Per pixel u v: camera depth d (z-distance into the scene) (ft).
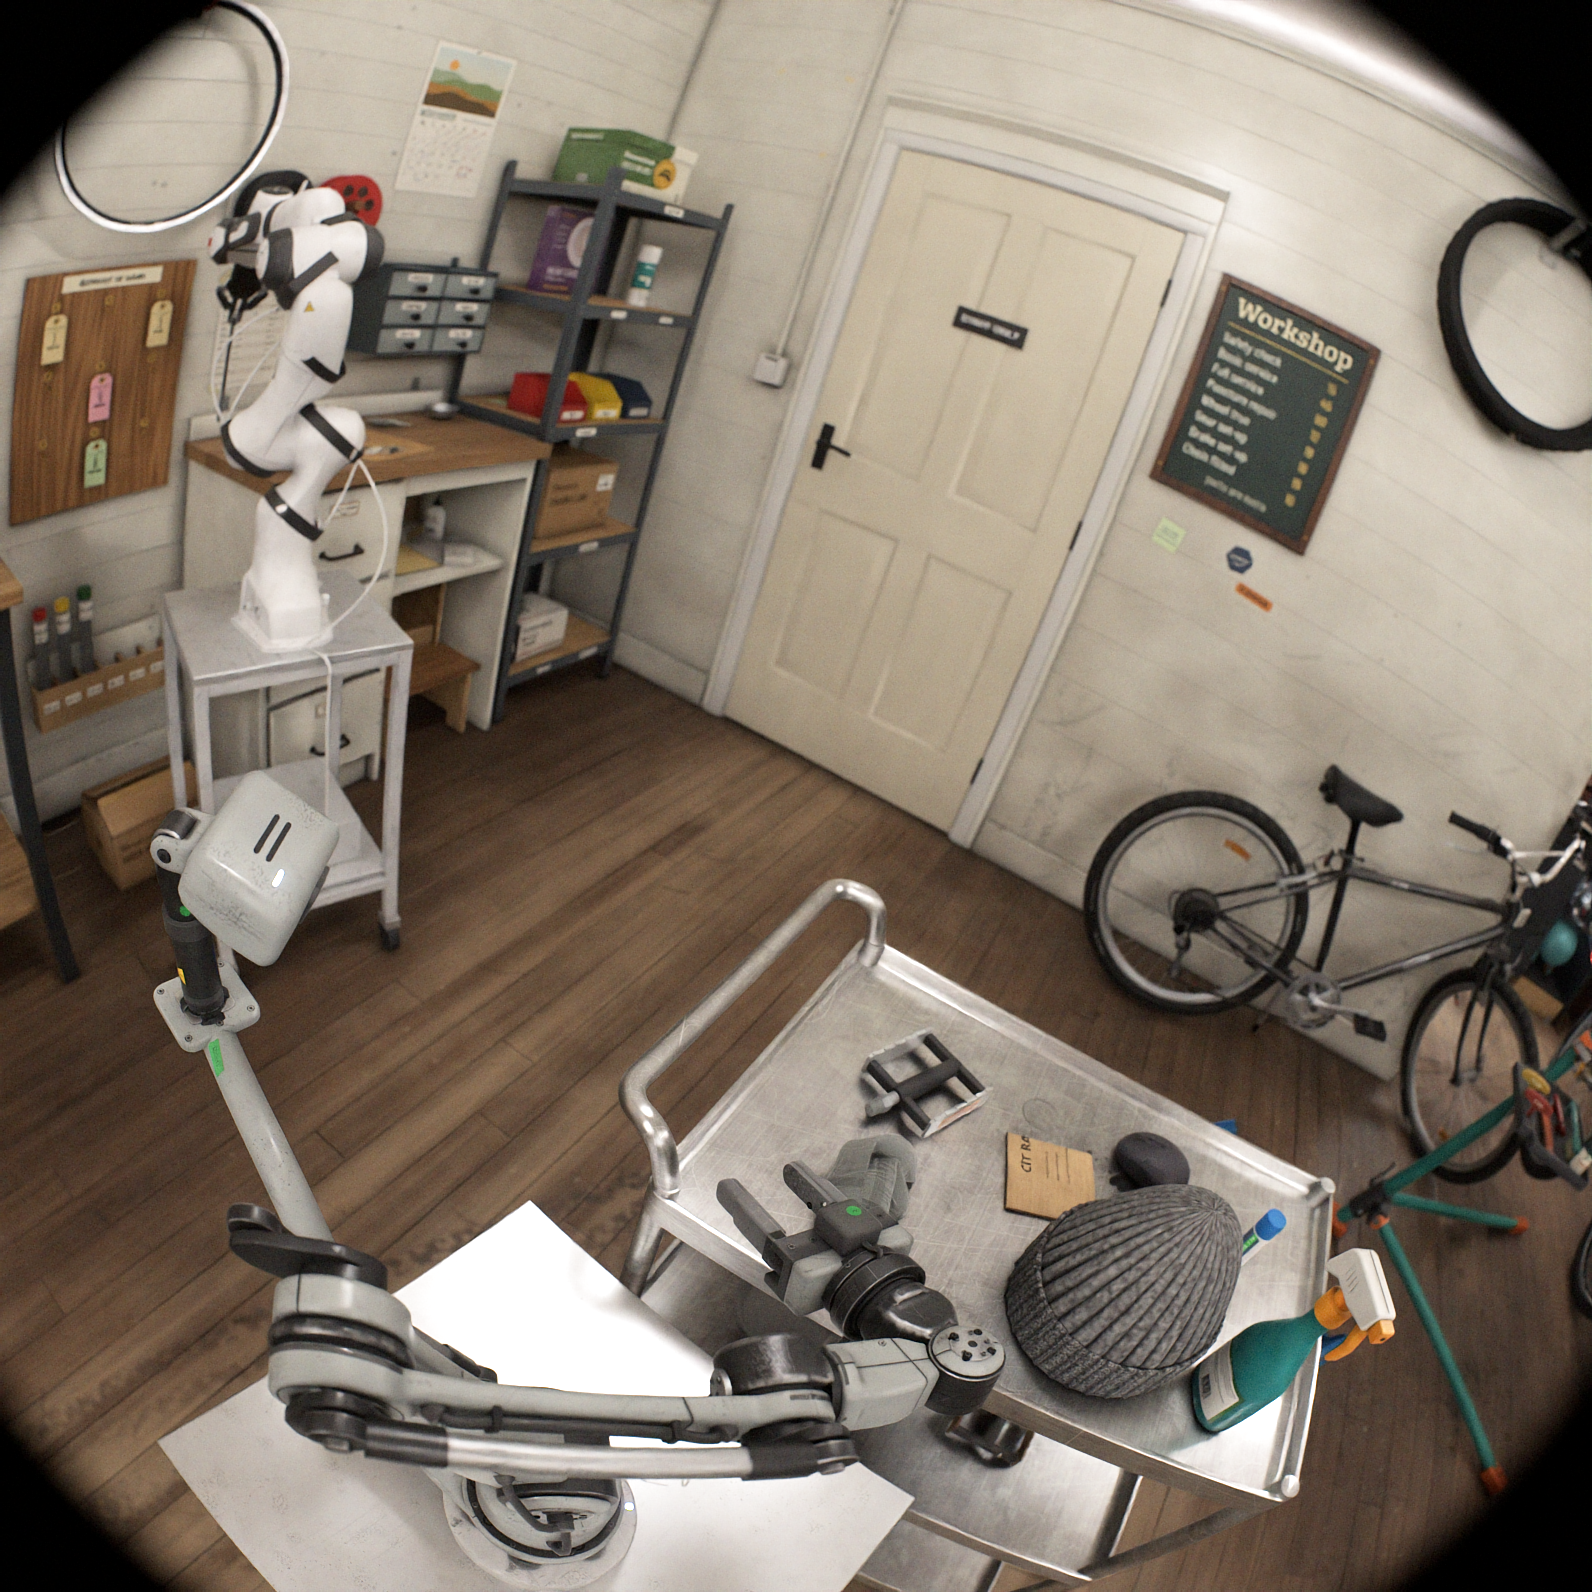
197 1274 3.546
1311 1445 4.176
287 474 5.173
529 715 9.258
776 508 9.118
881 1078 2.815
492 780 8.124
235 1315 3.462
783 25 6.789
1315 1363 2.086
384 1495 1.567
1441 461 5.859
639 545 10.103
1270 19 4.771
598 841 7.845
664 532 9.888
